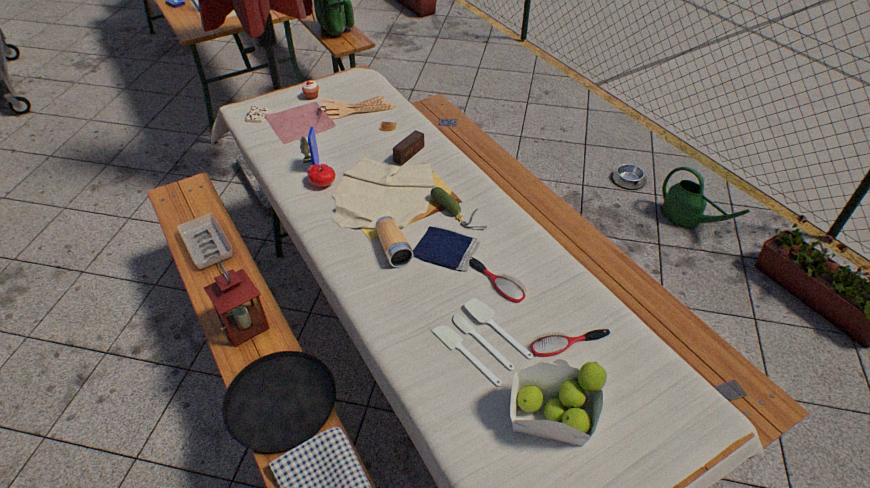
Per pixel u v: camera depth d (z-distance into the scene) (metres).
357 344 1.791
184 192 2.615
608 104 3.946
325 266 1.881
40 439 2.301
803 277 2.673
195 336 2.639
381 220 1.938
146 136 3.743
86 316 2.727
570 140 3.663
